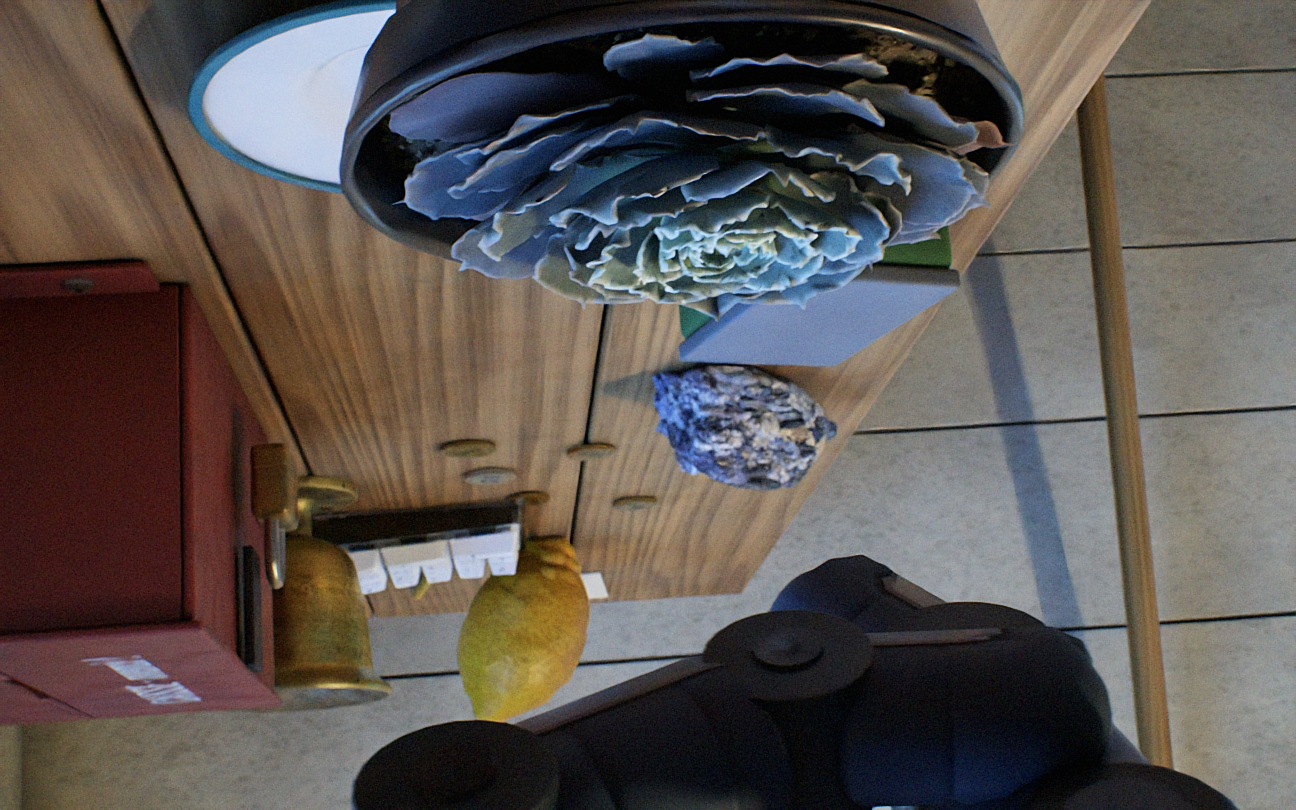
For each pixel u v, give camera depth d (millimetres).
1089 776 143
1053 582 1614
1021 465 1641
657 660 1566
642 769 137
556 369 800
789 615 153
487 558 1099
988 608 168
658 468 996
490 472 960
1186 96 1756
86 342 647
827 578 176
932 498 1625
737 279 345
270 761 1515
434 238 363
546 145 309
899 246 632
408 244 357
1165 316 1691
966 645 147
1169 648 1606
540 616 1107
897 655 146
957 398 1652
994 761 143
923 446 1638
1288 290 1708
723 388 803
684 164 308
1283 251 1719
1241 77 1767
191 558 630
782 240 339
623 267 342
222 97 484
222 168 564
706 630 1576
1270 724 1595
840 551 1605
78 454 636
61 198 577
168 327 651
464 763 135
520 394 833
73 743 1505
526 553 1136
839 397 884
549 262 351
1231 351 1687
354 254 645
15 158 545
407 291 687
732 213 314
